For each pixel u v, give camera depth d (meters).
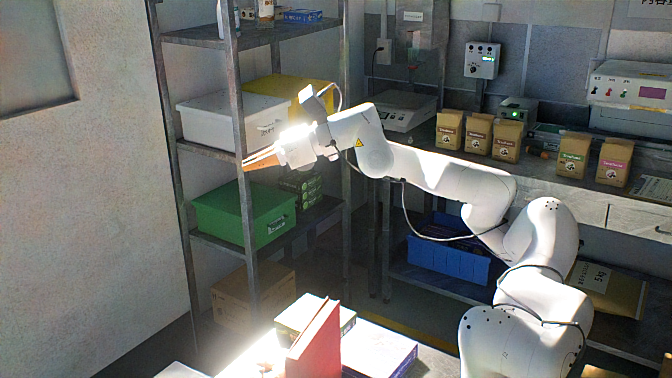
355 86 3.265
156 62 2.074
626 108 2.237
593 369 1.047
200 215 2.356
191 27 2.191
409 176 1.272
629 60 2.518
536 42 2.709
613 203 2.072
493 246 1.222
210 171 2.471
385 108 2.784
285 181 2.545
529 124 2.628
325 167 3.194
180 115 2.269
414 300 2.947
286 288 2.548
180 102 2.255
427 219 2.987
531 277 1.012
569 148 2.167
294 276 2.579
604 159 2.109
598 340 2.345
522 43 2.746
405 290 3.029
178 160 2.311
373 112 1.171
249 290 2.236
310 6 2.781
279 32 2.054
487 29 2.817
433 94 3.077
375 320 2.807
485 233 1.237
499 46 2.735
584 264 2.617
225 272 2.696
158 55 2.069
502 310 0.964
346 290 2.854
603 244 2.866
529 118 2.606
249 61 2.519
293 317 1.389
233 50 1.851
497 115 2.652
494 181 1.180
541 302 0.970
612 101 2.233
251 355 1.338
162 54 2.082
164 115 2.155
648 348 2.299
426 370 1.280
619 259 2.848
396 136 2.671
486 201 1.189
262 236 2.251
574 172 2.187
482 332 0.930
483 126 2.384
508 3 2.720
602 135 2.337
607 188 2.110
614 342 2.333
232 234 2.280
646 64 2.345
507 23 2.754
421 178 1.247
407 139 2.631
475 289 2.678
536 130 2.462
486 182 1.178
